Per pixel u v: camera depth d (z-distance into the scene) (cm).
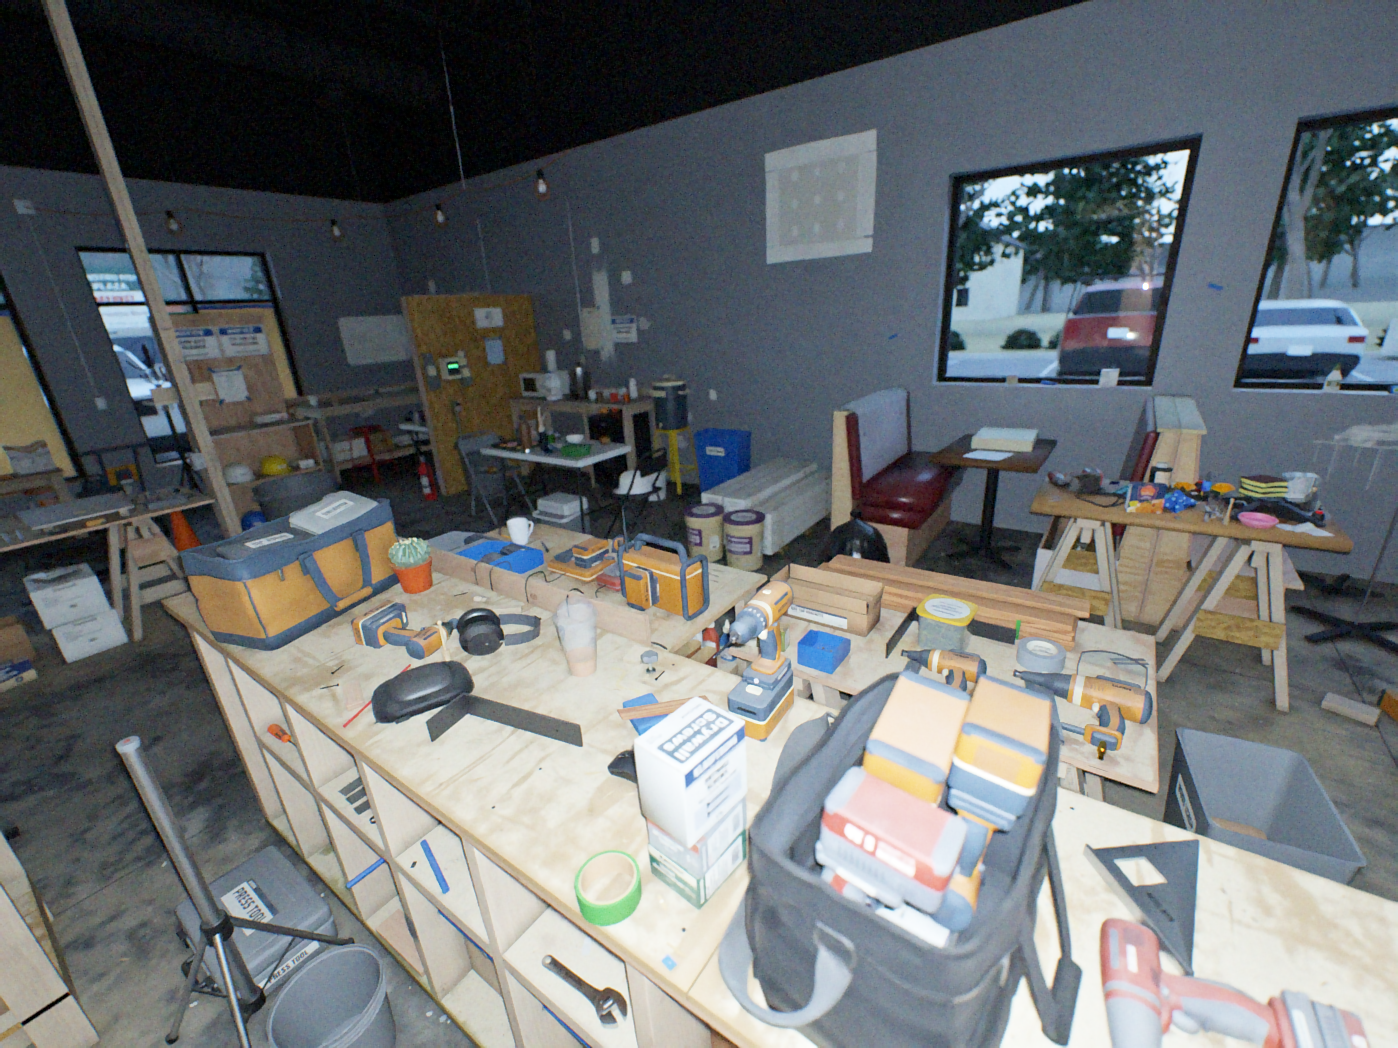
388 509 186.1
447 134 681.6
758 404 557.2
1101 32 345.6
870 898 71.3
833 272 479.0
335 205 746.6
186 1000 148.9
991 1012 55.5
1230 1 313.2
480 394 650.9
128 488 629.0
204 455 394.6
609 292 617.6
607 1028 102.6
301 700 133.7
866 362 486.4
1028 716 67.7
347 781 163.0
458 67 640.2
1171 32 329.3
